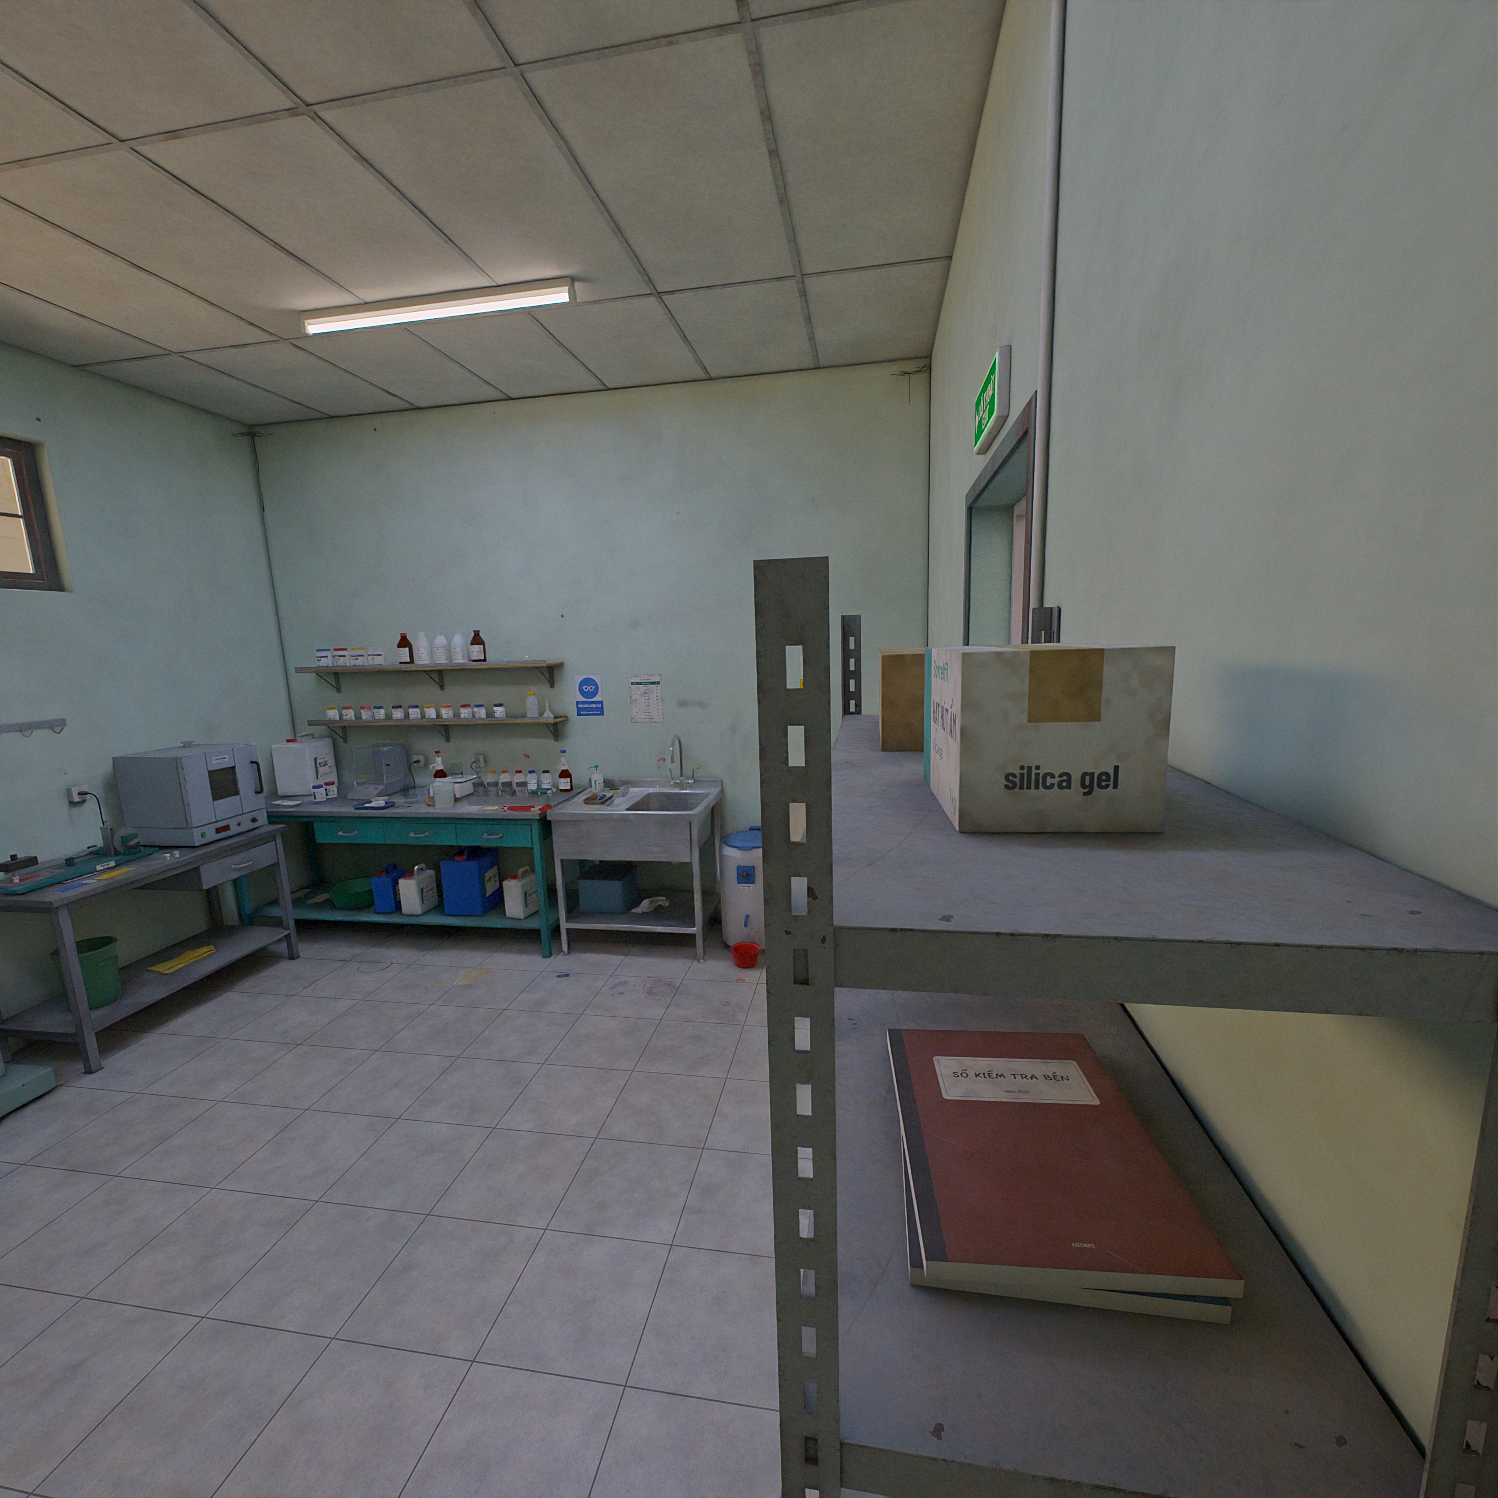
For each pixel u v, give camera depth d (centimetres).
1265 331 55.6
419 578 440.3
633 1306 187.9
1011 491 197.5
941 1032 77.0
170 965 359.4
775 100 189.1
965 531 225.3
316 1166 243.0
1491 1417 33.5
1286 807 52.9
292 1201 227.9
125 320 299.7
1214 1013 64.1
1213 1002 32.6
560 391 400.9
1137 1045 78.2
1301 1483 38.0
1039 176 130.1
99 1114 274.8
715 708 422.0
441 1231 214.2
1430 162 39.1
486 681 444.8
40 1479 152.7
